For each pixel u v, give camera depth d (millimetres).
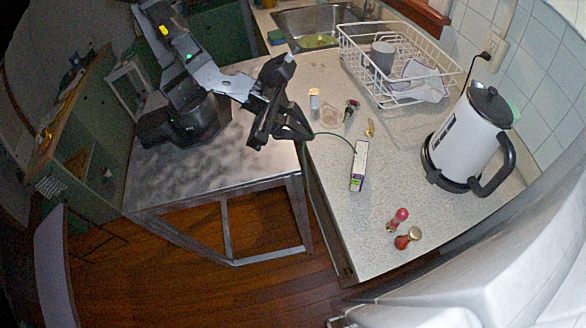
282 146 527
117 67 1372
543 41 276
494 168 517
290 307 1163
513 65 418
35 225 1353
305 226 831
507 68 446
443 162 462
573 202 121
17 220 1042
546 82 325
